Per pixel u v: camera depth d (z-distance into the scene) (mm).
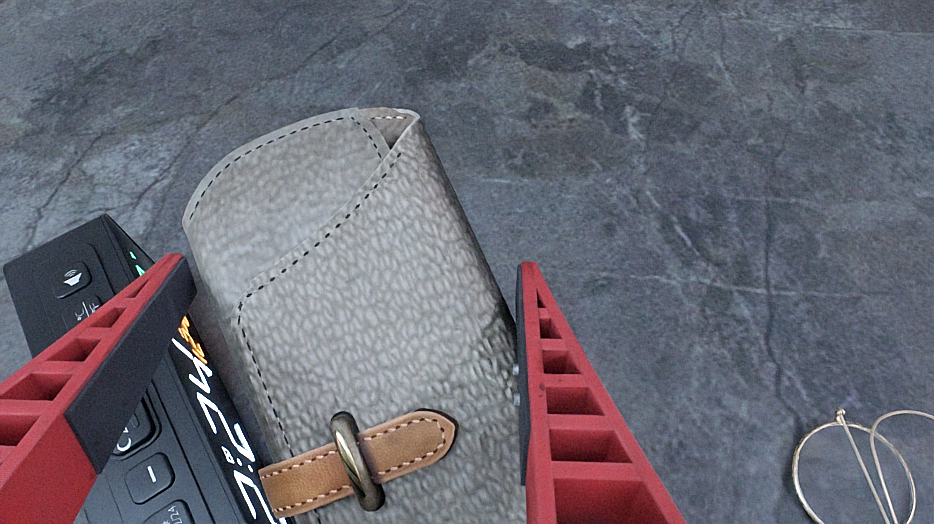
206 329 314
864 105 370
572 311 312
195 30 424
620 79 387
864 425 279
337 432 146
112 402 136
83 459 128
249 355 155
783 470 271
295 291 156
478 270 160
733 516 263
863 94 374
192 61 409
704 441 278
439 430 148
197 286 327
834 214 334
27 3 444
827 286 313
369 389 153
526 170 356
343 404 152
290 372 154
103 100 395
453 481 149
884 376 290
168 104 391
